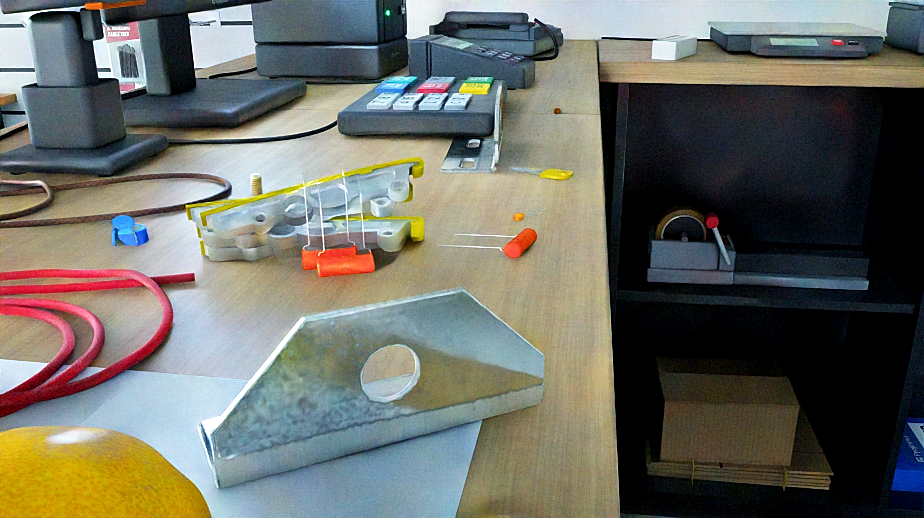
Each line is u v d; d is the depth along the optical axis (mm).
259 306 405
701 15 1621
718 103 1661
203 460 279
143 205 574
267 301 411
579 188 603
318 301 410
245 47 1763
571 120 850
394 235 458
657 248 1508
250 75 1210
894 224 1537
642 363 1891
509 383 295
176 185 624
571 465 276
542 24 1370
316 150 731
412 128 764
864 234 1700
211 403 315
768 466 1624
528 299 410
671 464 1641
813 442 1701
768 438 1606
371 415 273
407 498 259
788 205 1713
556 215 541
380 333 265
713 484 1633
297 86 976
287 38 1139
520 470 274
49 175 659
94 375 327
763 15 1604
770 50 1331
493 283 430
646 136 1707
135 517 158
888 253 1561
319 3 1112
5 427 299
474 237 500
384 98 806
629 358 1892
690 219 1507
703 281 1517
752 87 1640
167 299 402
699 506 1640
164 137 720
